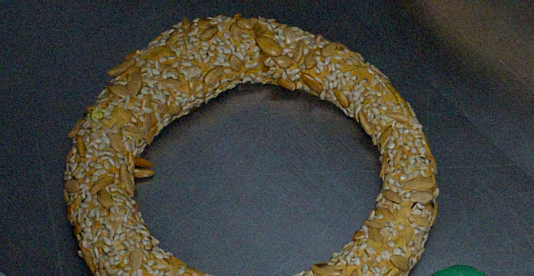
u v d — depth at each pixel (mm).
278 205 444
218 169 449
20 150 445
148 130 444
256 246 435
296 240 438
